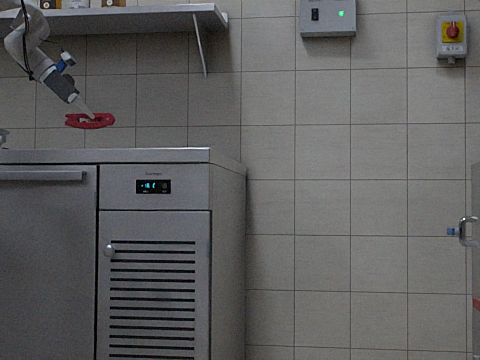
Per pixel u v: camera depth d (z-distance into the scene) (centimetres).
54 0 267.1
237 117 271.4
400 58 263.5
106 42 280.3
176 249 201.3
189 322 199.9
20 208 208.1
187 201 201.4
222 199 220.3
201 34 262.6
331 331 262.9
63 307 205.0
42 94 283.2
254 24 272.0
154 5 251.1
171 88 275.6
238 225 251.0
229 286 232.9
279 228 267.3
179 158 201.1
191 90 274.5
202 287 199.7
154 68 277.0
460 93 259.8
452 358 256.2
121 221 204.0
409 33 263.4
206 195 200.7
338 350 262.2
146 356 201.1
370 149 263.6
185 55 275.4
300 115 267.9
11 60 285.7
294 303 265.3
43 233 206.8
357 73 265.5
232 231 238.6
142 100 277.1
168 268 201.4
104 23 264.3
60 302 205.2
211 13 250.5
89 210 205.1
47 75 221.3
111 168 205.1
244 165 264.1
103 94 279.5
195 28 270.4
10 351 206.7
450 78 260.5
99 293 204.0
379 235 261.8
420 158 260.9
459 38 254.3
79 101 221.4
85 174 205.7
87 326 203.7
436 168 259.9
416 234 259.9
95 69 280.5
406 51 263.3
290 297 265.6
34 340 205.8
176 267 201.1
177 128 274.6
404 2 264.1
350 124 265.1
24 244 207.5
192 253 200.4
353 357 261.3
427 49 262.2
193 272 200.1
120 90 278.6
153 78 276.9
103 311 203.6
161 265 201.7
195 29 271.8
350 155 264.6
